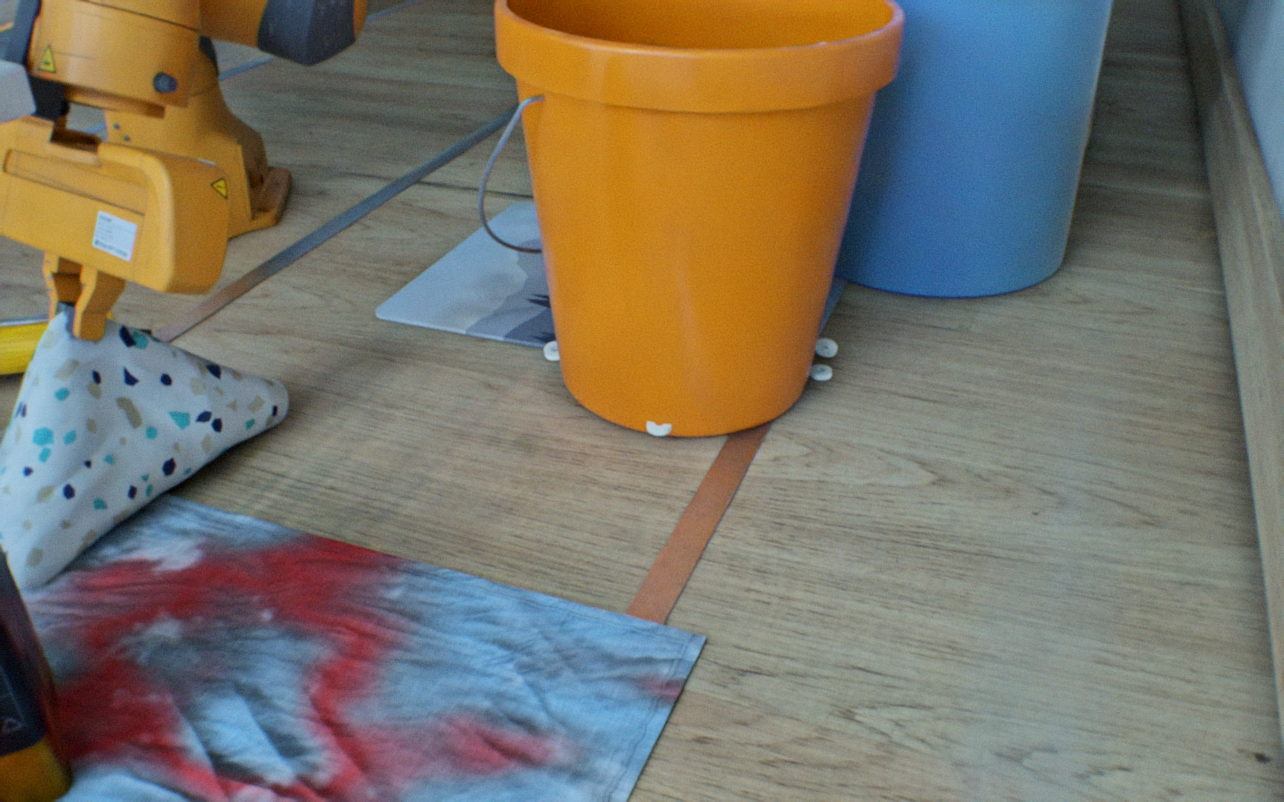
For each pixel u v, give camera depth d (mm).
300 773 541
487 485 746
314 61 744
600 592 654
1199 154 1299
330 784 535
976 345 902
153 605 645
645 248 695
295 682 592
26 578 646
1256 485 684
